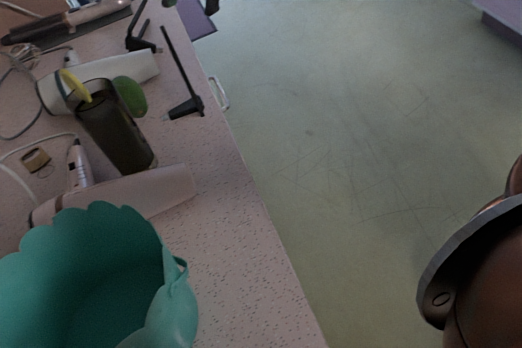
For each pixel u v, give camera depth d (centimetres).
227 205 58.9
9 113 87.6
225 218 57.6
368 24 221.7
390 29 214.7
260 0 263.8
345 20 228.8
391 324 127.2
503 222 10.0
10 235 65.6
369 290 135.1
